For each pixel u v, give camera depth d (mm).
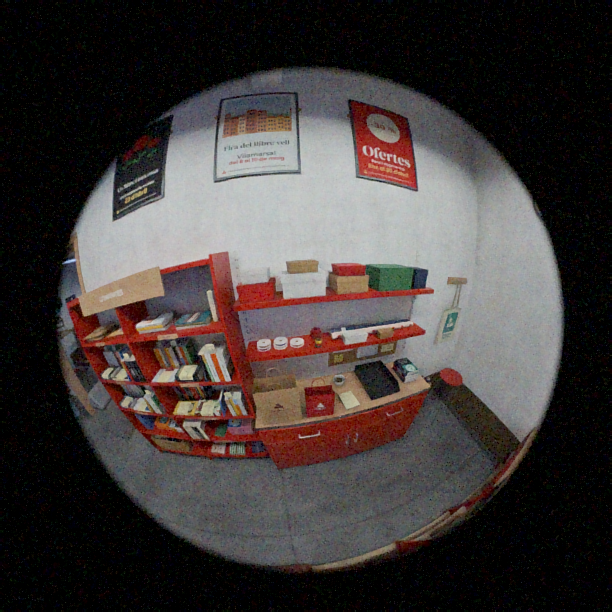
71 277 2032
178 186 709
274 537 711
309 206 944
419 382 1269
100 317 843
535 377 652
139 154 472
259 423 1034
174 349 1004
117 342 713
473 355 1476
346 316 1294
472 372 1477
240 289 881
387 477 1199
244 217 902
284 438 1084
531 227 551
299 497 1105
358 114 658
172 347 995
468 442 1242
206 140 611
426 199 1010
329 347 1115
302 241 1028
